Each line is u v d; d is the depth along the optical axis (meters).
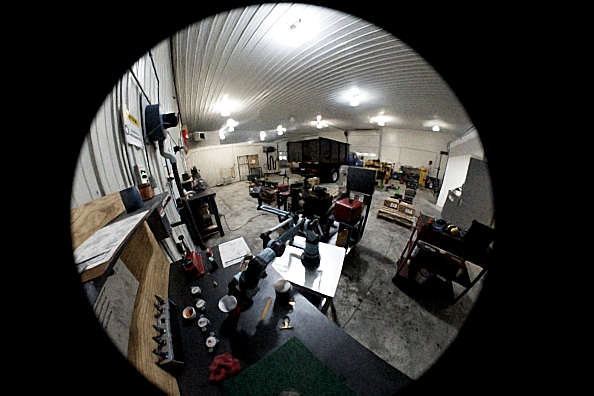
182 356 0.248
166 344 0.233
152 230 0.647
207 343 0.319
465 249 0.512
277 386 0.131
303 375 0.149
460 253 0.557
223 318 0.444
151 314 0.290
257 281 0.402
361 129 10.272
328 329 0.391
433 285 0.895
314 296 1.128
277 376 0.150
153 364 0.142
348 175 1.832
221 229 2.581
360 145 11.169
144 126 0.634
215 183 8.333
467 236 0.520
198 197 2.054
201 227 2.871
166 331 0.274
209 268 0.725
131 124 0.429
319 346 0.334
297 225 0.602
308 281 0.765
